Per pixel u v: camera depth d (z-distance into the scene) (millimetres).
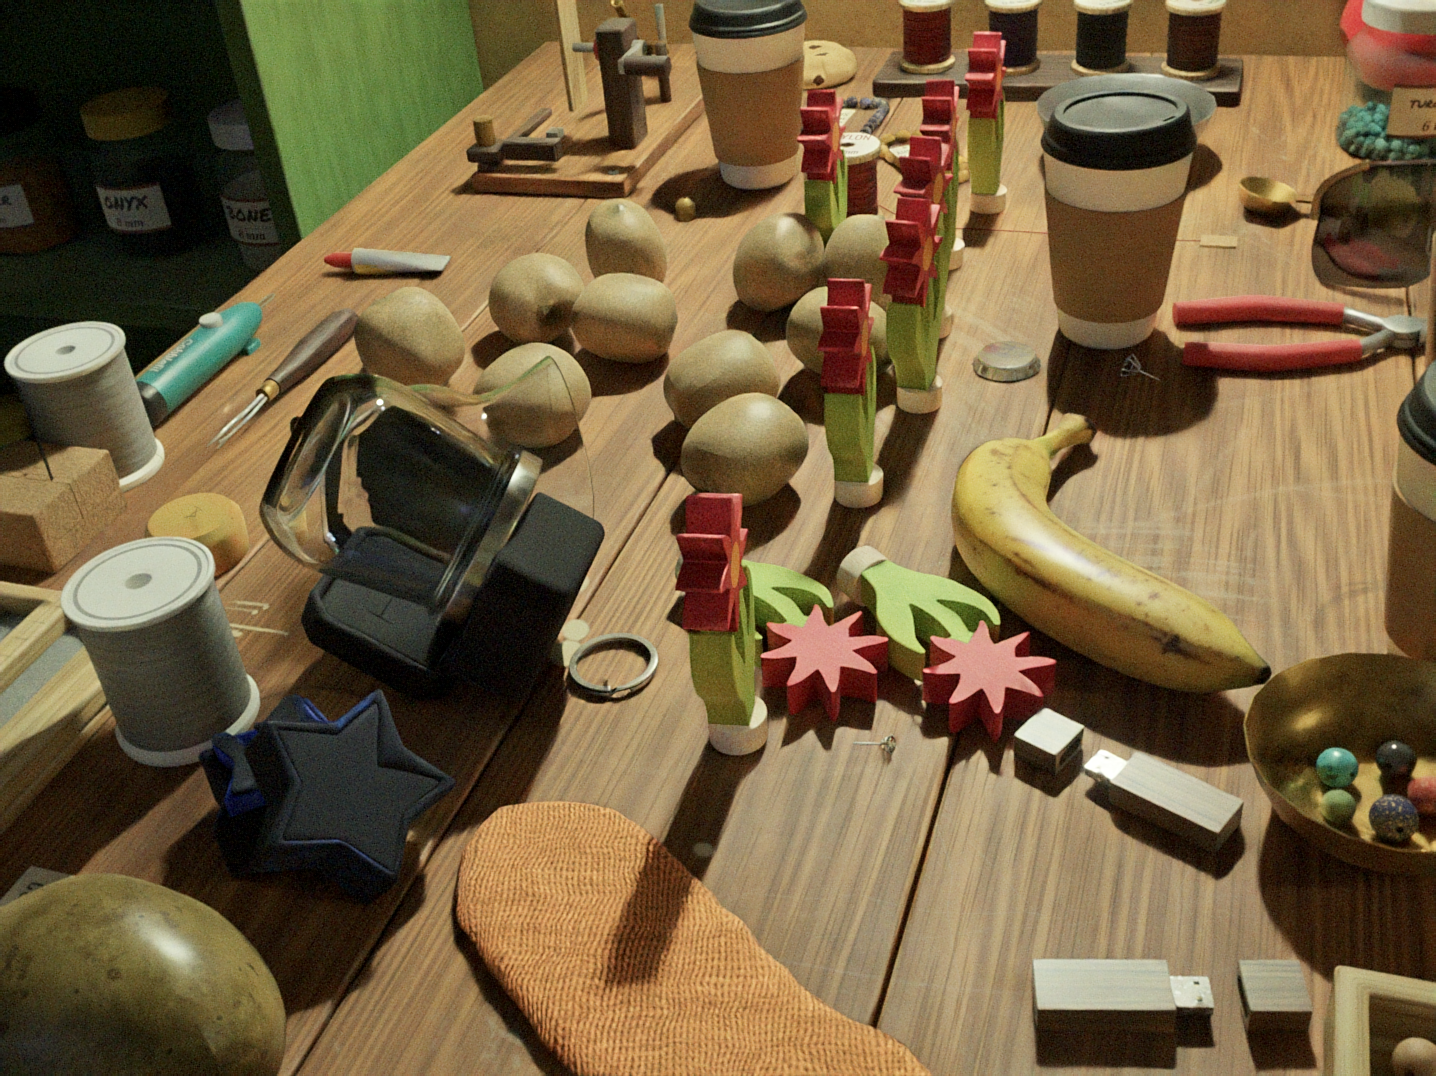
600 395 710
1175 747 491
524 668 513
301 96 977
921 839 469
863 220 720
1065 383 683
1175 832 459
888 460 644
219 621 517
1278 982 402
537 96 1063
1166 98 663
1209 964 421
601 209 765
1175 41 941
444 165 969
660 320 709
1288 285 741
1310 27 992
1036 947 431
